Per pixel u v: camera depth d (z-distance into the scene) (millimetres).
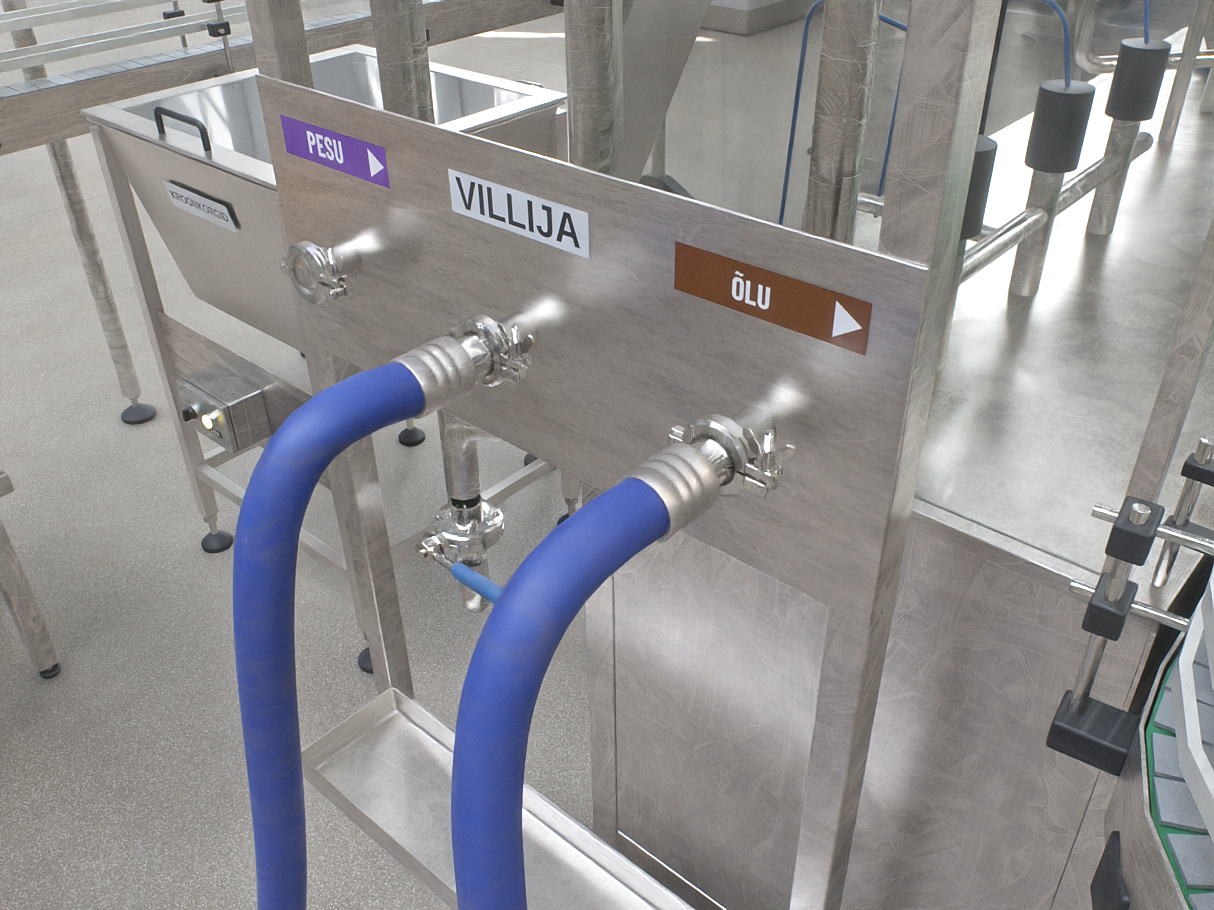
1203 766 651
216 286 2007
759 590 1165
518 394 1045
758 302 794
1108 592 764
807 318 771
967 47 618
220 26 2351
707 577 1215
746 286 795
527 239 937
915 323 713
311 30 2591
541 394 1020
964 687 1028
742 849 1409
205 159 1689
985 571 953
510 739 686
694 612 1259
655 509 738
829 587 874
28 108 2171
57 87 2198
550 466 2339
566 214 890
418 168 997
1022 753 1016
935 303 721
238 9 2511
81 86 2232
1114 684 914
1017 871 1088
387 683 1579
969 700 1031
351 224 1111
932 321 728
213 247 1903
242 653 895
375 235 1091
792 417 822
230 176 1656
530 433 1060
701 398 879
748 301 800
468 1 2903
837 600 875
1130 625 879
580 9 893
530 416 1048
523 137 1931
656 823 1529
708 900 1521
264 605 866
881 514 804
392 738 1559
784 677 1201
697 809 1441
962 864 1138
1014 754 1023
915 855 1183
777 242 760
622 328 906
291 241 1207
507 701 677
